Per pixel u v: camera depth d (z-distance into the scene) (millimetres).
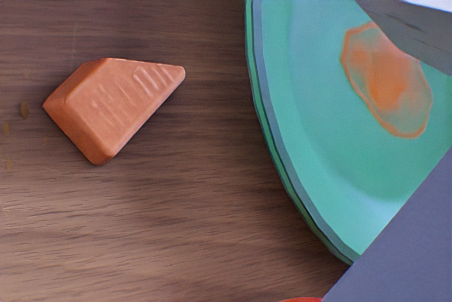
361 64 268
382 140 274
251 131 230
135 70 186
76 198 183
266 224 231
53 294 175
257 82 205
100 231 187
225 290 216
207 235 213
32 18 178
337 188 242
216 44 223
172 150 207
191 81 214
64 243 179
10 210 169
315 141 245
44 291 174
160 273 200
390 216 267
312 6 251
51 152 179
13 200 170
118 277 190
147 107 188
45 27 181
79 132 177
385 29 116
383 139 275
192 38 216
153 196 201
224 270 217
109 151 179
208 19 222
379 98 274
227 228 219
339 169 253
